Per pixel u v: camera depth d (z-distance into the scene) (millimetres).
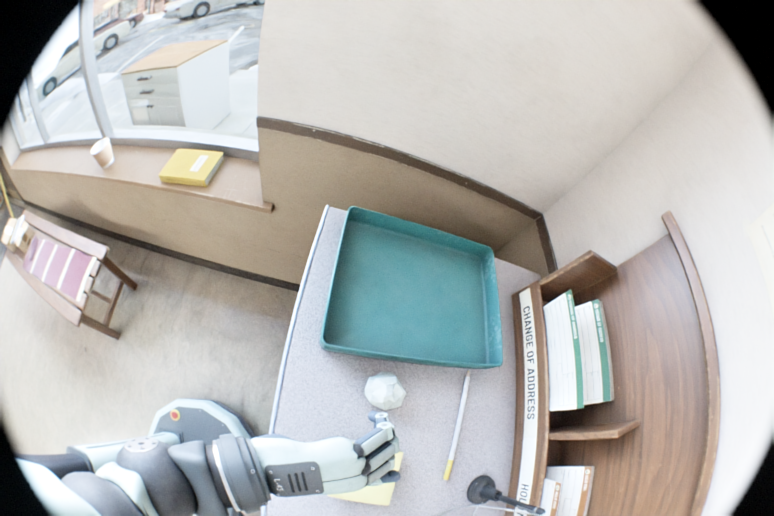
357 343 386
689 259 199
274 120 468
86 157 495
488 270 512
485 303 496
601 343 360
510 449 382
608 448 273
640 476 179
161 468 83
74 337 668
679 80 151
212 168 678
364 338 393
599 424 313
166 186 626
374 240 477
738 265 112
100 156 471
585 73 275
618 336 343
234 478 107
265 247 981
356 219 473
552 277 434
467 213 699
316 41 315
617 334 347
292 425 305
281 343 1211
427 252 506
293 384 331
